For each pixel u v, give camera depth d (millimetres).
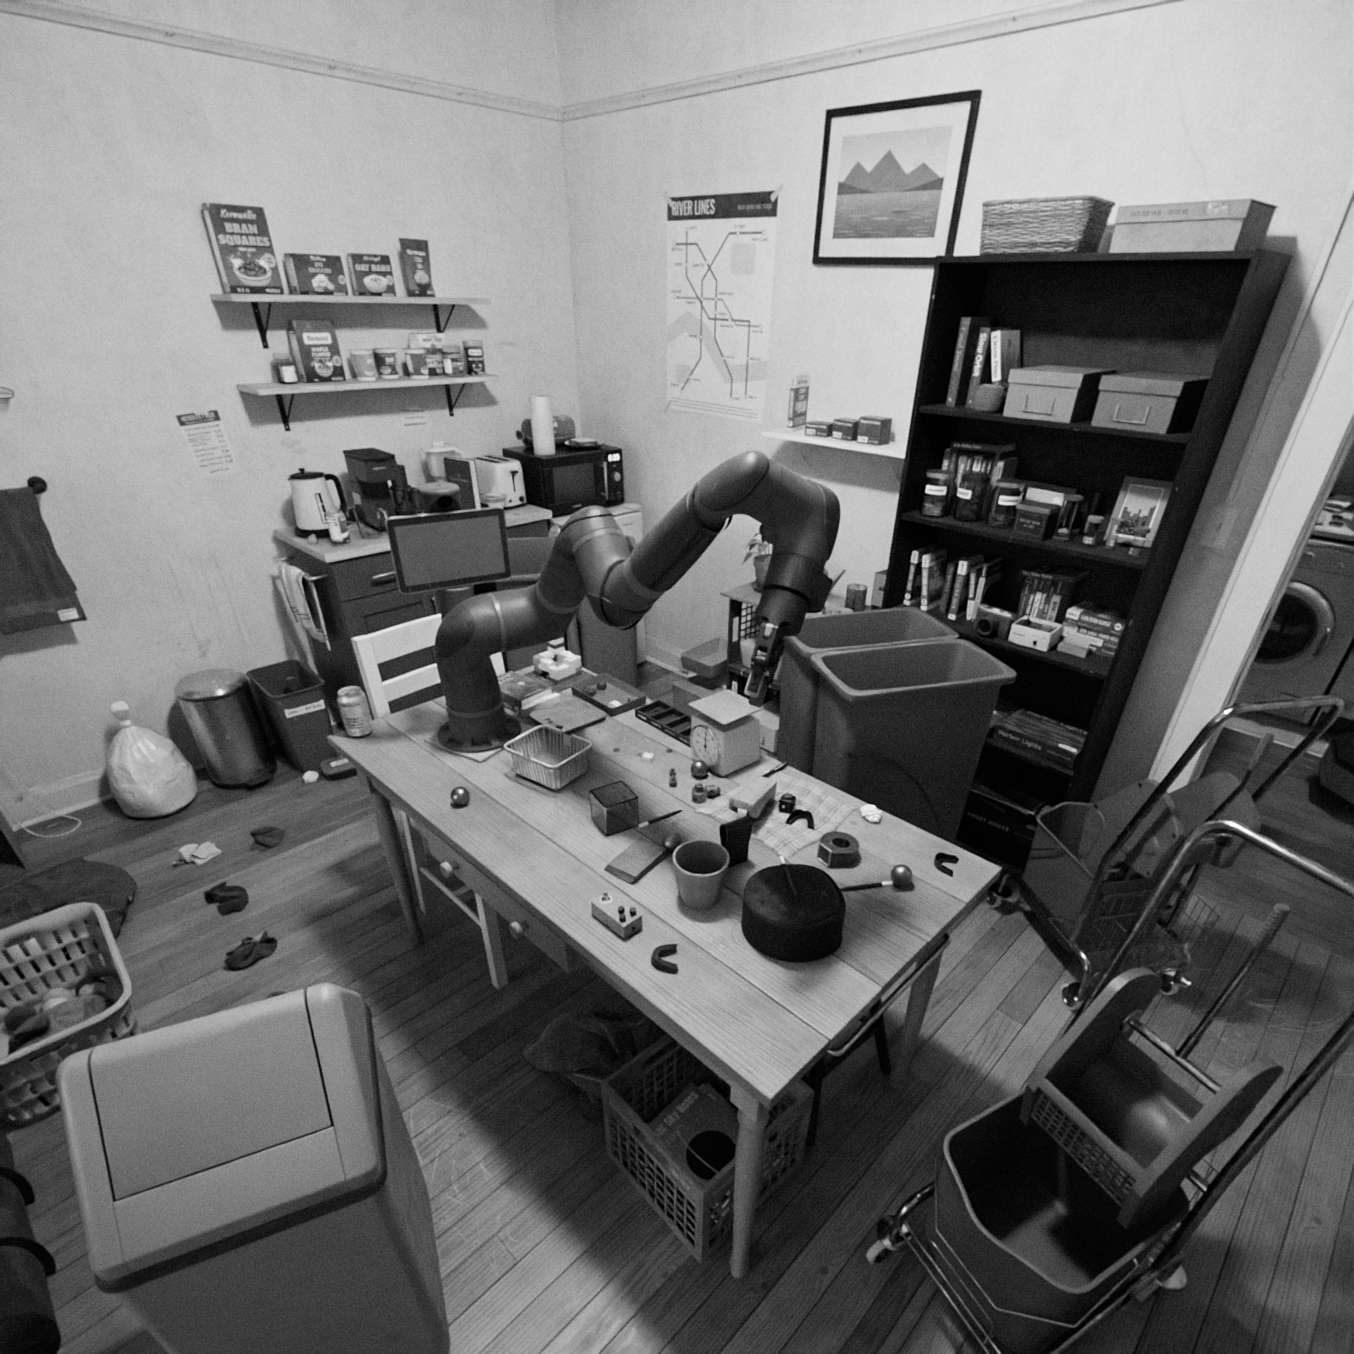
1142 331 2070
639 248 3190
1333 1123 1877
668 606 3947
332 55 2589
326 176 2709
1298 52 1711
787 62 2466
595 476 3499
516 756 1738
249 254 2562
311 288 2719
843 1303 1520
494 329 3357
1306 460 1958
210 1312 1076
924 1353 1450
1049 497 2320
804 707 2249
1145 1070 1380
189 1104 1010
